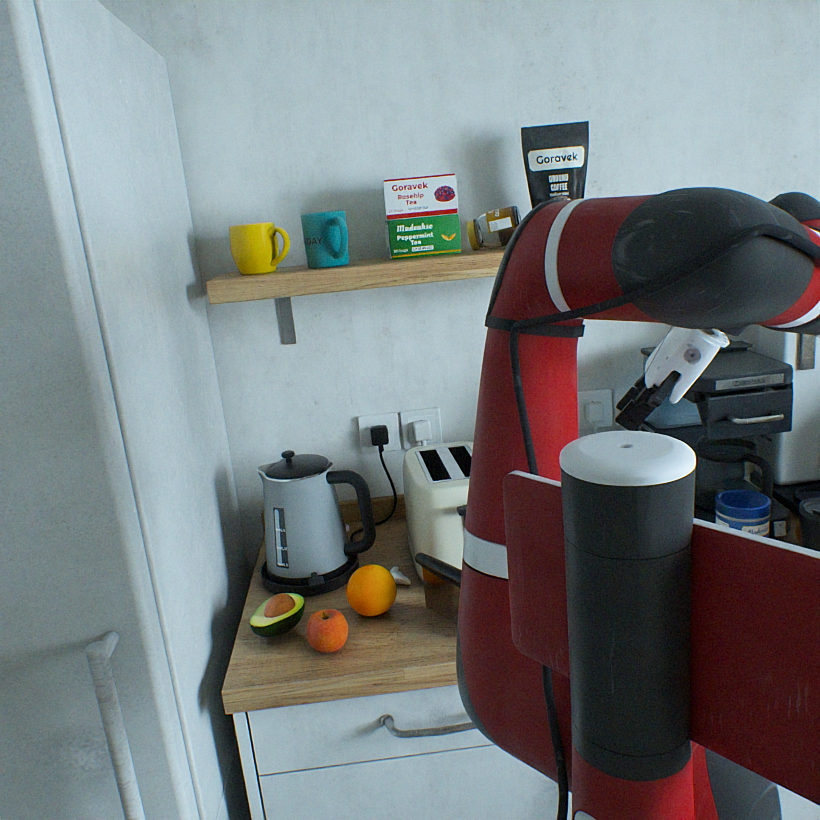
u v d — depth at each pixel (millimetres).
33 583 871
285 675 1079
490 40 1388
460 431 1580
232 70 1367
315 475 1283
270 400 1530
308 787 1155
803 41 1433
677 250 524
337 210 1445
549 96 1422
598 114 1437
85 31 905
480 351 1539
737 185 1493
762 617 435
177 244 1260
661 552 439
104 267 880
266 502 1307
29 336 798
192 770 1027
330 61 1376
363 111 1403
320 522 1294
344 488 1592
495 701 657
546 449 655
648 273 543
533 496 557
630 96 1433
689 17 1405
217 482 1369
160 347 1085
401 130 1416
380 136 1416
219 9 1340
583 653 479
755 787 534
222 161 1406
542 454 654
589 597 462
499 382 657
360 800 1169
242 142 1400
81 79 872
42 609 880
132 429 917
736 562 440
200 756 1059
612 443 469
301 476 1271
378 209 1450
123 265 953
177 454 1113
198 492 1217
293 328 1490
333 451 1569
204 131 1390
